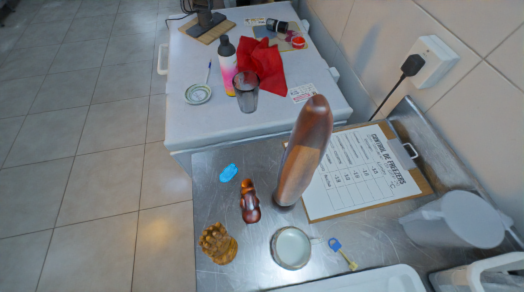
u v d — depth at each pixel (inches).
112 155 61.62
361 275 15.14
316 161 8.70
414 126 20.71
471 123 16.54
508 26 13.40
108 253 48.11
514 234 14.35
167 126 26.02
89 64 83.65
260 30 36.22
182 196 54.79
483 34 14.74
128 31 95.41
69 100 73.53
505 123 14.44
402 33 21.27
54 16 103.48
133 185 56.63
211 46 34.31
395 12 21.63
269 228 18.44
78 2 110.50
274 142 23.08
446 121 18.48
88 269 46.52
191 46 34.41
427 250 17.32
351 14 28.74
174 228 50.69
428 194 19.61
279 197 14.32
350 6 28.62
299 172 9.55
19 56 87.20
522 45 12.93
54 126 67.64
